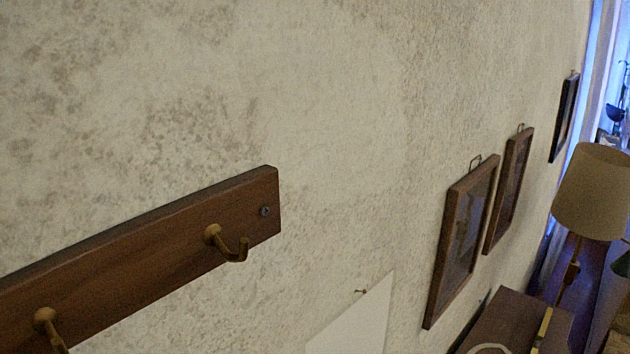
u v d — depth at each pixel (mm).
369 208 483
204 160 276
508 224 1202
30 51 162
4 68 154
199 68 248
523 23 793
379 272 565
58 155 192
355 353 596
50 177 192
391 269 596
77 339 215
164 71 229
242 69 275
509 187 1055
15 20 150
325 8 317
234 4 249
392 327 687
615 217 1182
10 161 171
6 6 145
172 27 221
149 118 232
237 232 301
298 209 377
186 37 232
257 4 264
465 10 531
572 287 2967
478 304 1314
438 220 692
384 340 678
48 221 198
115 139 218
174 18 220
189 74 243
